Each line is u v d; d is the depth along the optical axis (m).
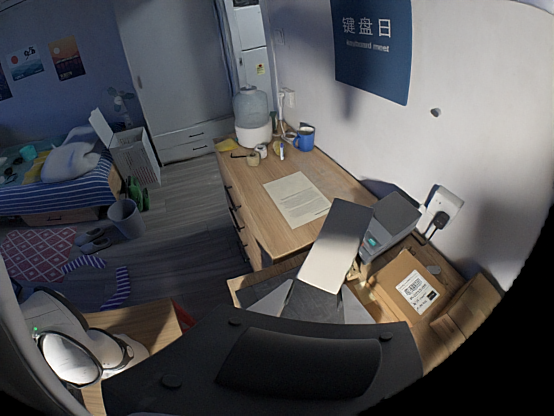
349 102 0.676
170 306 0.520
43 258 1.245
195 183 1.997
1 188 1.509
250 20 1.983
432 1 0.295
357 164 0.682
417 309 0.171
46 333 0.182
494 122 0.196
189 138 2.281
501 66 0.169
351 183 0.672
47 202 1.513
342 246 0.125
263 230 0.602
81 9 2.187
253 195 0.758
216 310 0.073
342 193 0.646
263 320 0.064
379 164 0.570
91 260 1.259
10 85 2.251
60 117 2.511
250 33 2.023
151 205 1.802
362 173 0.658
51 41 2.221
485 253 0.137
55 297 0.289
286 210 0.653
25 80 2.281
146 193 1.787
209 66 2.126
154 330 0.434
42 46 2.213
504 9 0.131
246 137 1.025
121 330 0.428
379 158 0.569
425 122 0.387
